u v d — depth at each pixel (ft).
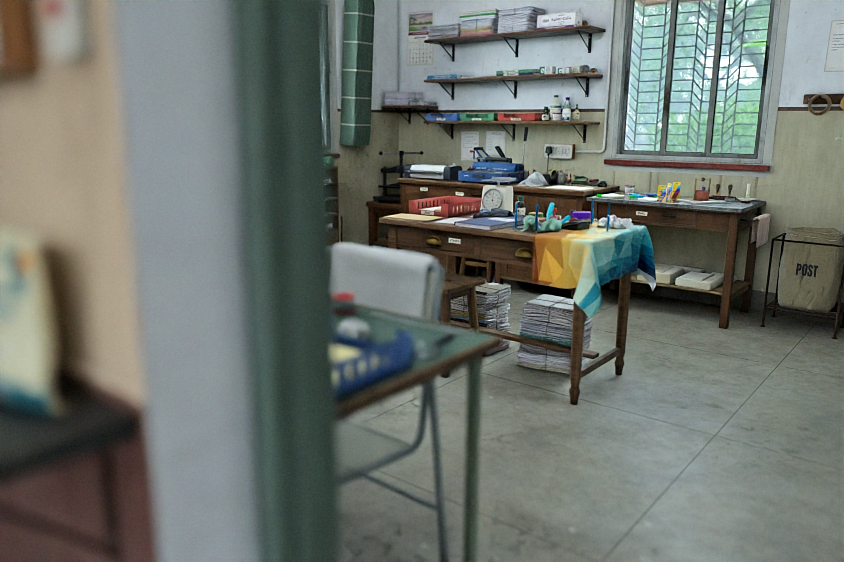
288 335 2.844
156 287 2.510
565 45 17.387
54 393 2.779
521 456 8.742
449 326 5.579
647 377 11.510
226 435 2.854
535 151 18.409
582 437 9.285
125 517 2.808
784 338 13.673
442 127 19.568
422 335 5.337
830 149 14.182
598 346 13.104
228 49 2.602
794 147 14.584
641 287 17.202
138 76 2.346
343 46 18.716
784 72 14.468
